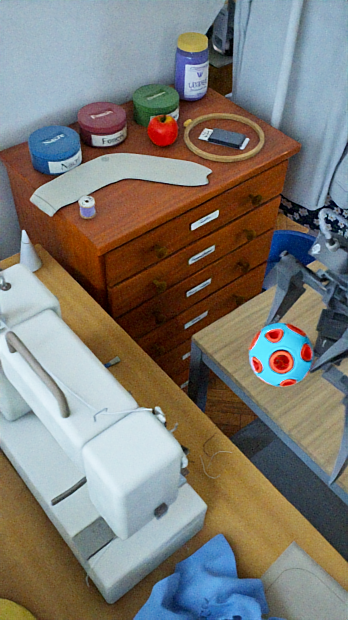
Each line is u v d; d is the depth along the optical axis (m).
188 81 1.445
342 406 1.057
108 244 1.145
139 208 1.214
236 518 0.903
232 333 1.163
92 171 1.278
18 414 0.898
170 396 1.045
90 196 1.177
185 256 1.360
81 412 0.684
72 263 1.321
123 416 0.687
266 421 1.076
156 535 0.799
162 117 1.333
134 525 0.704
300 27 1.386
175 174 1.277
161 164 1.300
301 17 1.371
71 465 0.863
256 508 0.914
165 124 1.317
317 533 0.891
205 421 1.013
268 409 1.050
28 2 1.186
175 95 1.405
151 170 1.285
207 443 0.985
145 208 1.214
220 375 1.140
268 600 0.827
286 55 1.374
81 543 0.790
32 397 0.731
